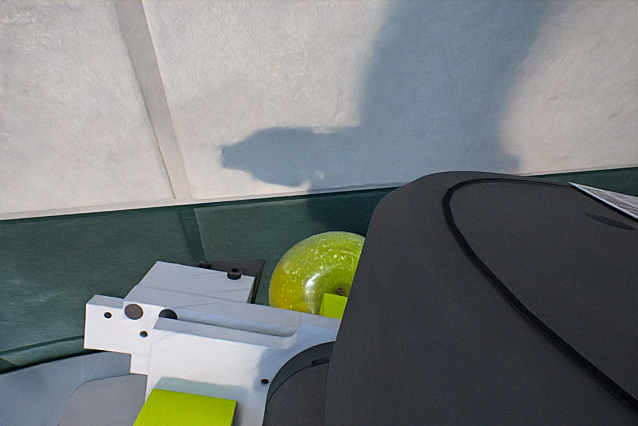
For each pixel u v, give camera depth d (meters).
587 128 0.321
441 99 0.267
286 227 0.357
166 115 0.240
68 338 0.456
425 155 0.311
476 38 0.235
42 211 0.287
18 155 0.244
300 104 0.249
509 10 0.225
